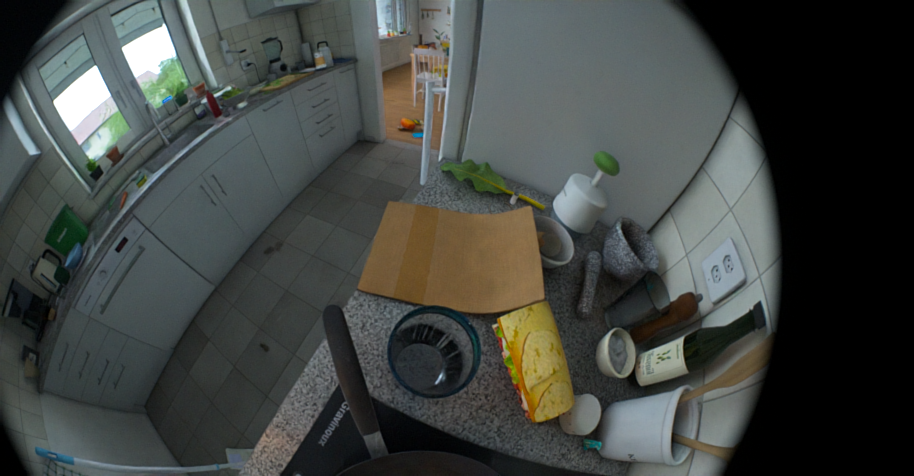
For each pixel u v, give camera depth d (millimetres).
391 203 462
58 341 361
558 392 198
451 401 267
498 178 475
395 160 2051
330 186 1914
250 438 929
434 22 4016
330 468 224
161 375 1102
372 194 1810
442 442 234
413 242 403
